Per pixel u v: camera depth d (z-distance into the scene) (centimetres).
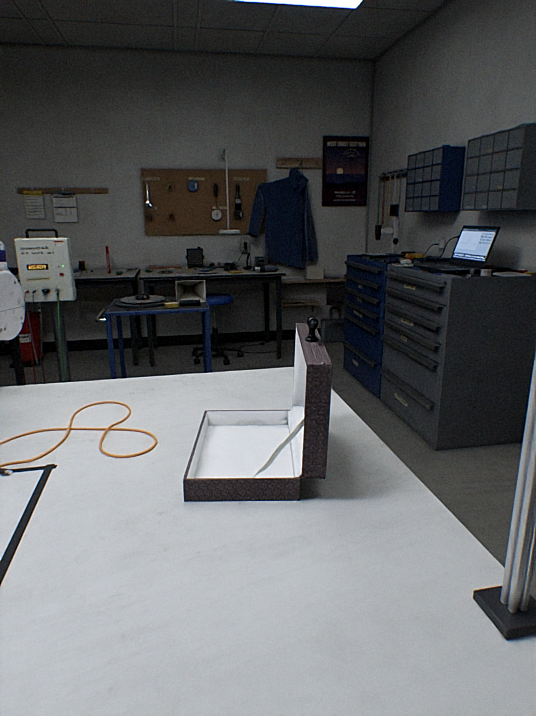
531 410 47.7
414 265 289.2
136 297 271.8
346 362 399.7
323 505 74.5
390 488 79.0
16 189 422.5
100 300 458.9
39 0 317.3
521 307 249.3
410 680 46.3
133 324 408.9
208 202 451.3
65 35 379.2
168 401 117.1
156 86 421.0
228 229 434.3
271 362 423.6
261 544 65.8
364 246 490.3
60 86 408.4
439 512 72.5
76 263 446.7
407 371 290.9
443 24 332.5
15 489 79.7
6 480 82.4
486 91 291.5
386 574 60.1
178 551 64.6
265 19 352.2
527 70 257.1
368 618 53.5
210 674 47.1
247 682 46.3
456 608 54.8
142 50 412.1
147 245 453.6
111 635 51.6
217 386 127.1
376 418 305.0
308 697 44.8
